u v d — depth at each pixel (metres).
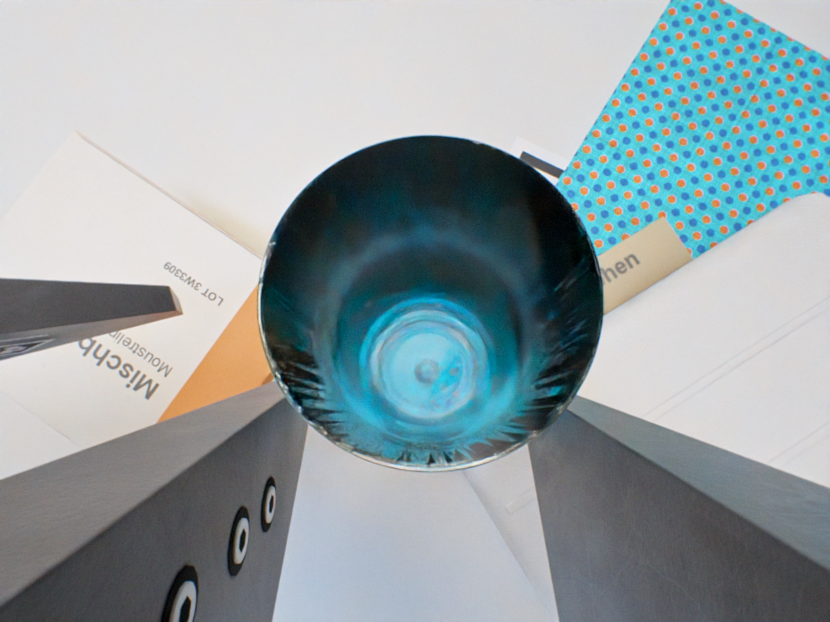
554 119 0.393
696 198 0.385
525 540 0.305
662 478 0.056
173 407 0.246
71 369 0.248
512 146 0.390
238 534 0.067
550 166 0.389
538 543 0.304
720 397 0.315
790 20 0.405
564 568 0.088
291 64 0.396
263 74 0.395
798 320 0.321
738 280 0.324
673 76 0.397
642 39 0.402
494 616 0.351
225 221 0.381
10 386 0.247
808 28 0.404
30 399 0.246
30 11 0.398
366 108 0.393
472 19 0.402
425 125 0.392
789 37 0.401
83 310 0.112
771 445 0.312
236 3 0.401
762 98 0.395
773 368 0.318
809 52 0.400
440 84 0.396
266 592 0.084
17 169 0.384
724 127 0.392
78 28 0.397
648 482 0.059
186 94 0.392
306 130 0.390
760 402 0.315
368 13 0.402
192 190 0.383
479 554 0.355
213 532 0.059
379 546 0.355
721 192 0.386
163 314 0.129
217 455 0.060
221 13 0.400
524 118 0.393
